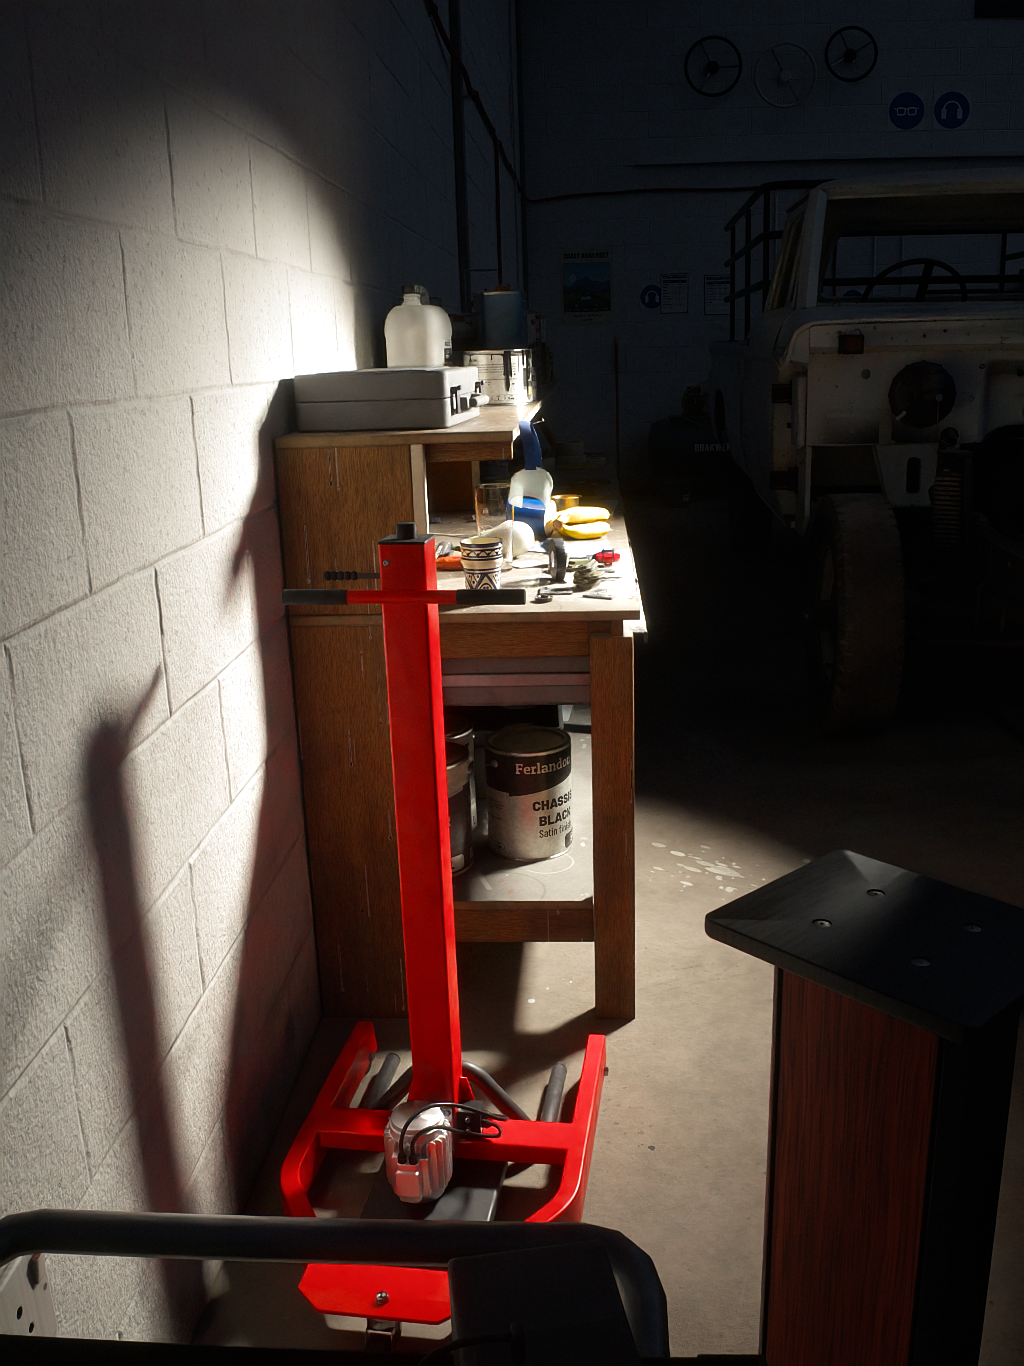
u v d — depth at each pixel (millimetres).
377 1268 1557
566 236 9535
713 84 9163
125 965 1379
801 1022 1101
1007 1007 932
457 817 2361
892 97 9106
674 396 9825
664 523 8520
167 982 1513
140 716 1440
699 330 9673
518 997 2392
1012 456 4502
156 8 1498
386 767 2188
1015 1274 1622
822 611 3821
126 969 1381
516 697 2209
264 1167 1905
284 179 2139
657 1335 539
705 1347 1527
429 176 4073
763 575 6553
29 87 1154
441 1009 1764
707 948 2561
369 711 2161
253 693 1918
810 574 4090
